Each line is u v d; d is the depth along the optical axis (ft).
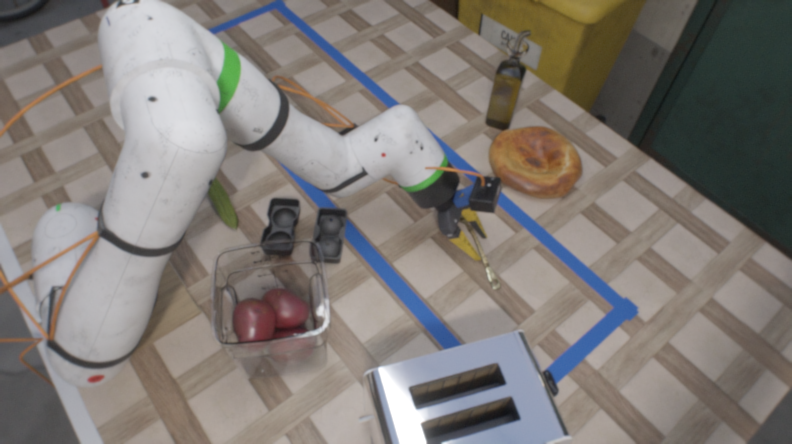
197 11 5.506
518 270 3.821
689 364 3.442
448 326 3.564
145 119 1.908
